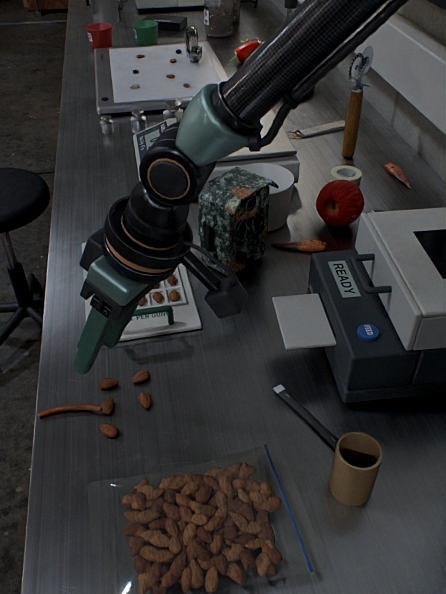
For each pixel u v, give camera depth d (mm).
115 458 605
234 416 646
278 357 715
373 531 543
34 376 1904
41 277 2306
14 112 3554
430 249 648
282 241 906
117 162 1110
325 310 687
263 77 337
